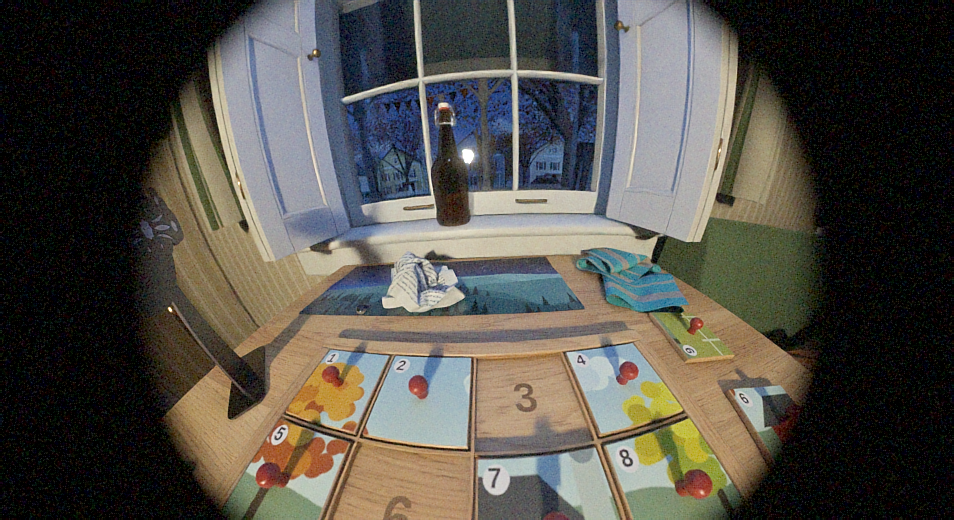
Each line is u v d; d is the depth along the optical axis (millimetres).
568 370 141
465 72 351
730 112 126
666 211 253
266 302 568
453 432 103
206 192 235
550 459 83
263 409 105
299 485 61
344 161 444
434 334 204
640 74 219
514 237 414
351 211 517
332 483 67
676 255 327
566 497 64
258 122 182
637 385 114
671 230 250
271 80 176
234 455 65
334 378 122
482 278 317
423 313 239
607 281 258
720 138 146
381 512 62
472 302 257
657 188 265
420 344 176
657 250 415
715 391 96
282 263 476
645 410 96
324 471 72
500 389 137
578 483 69
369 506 64
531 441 99
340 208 402
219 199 249
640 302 219
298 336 196
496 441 101
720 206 352
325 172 343
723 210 356
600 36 283
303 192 302
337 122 390
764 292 259
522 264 360
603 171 448
